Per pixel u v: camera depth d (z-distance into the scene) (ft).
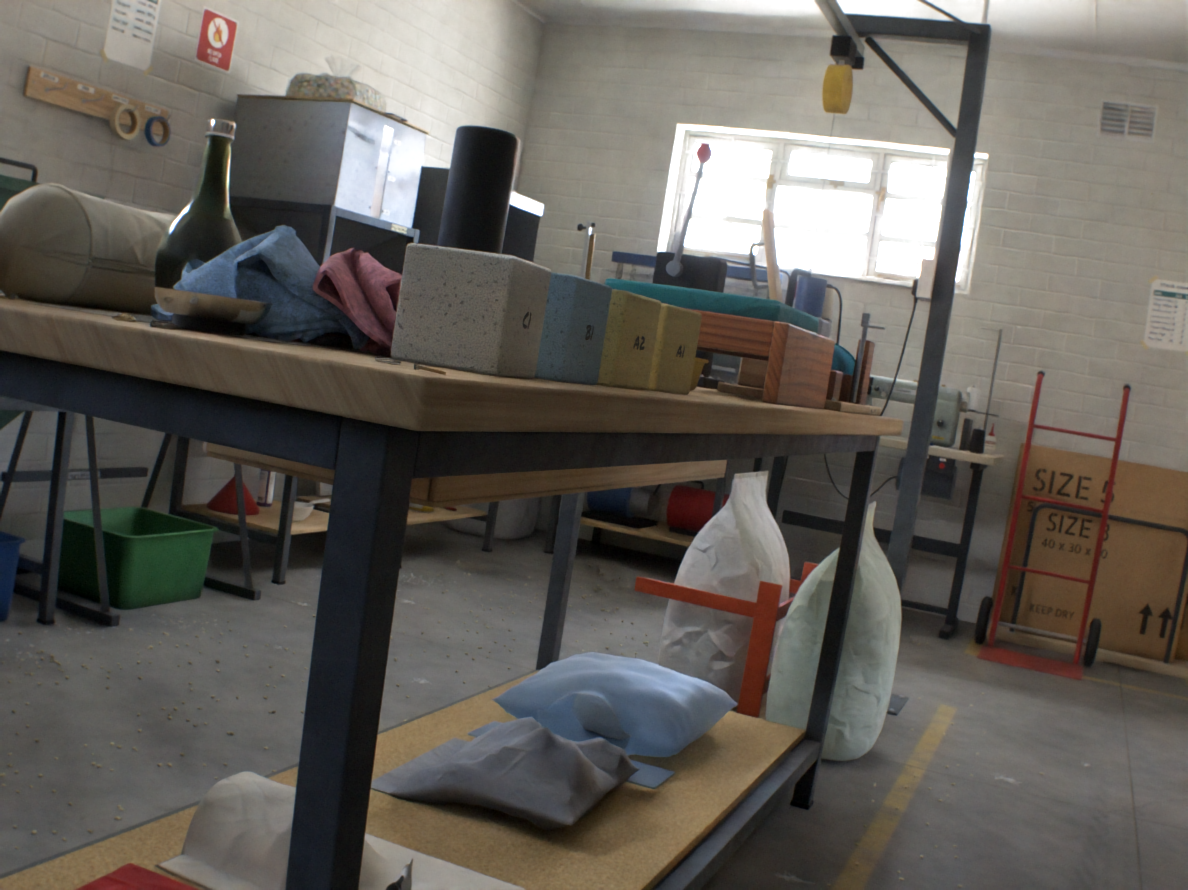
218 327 3.220
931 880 7.554
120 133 11.809
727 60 18.932
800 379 6.449
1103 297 16.846
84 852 4.867
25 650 9.213
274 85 14.213
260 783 5.234
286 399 2.607
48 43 10.982
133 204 12.491
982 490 17.568
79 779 6.978
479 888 5.215
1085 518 16.377
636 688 7.555
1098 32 15.780
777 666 9.981
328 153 12.918
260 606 12.022
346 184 13.018
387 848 5.484
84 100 11.471
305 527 13.637
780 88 18.614
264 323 3.421
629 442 3.977
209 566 13.419
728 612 10.686
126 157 12.258
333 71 15.210
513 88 19.612
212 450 5.419
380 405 2.515
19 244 3.829
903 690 12.737
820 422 5.973
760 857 7.591
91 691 8.580
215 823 5.038
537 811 5.914
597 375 3.978
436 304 3.320
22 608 10.365
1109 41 16.052
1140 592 16.039
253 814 5.050
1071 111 16.942
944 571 17.797
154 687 8.949
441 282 3.314
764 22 18.424
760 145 19.167
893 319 18.028
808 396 6.691
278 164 13.176
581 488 6.398
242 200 13.235
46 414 11.903
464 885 5.221
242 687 9.351
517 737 6.496
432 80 17.371
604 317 3.945
